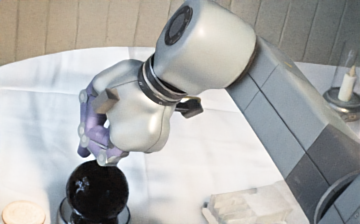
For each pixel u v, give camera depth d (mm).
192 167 1215
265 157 1277
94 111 806
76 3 2217
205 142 1286
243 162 1252
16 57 2295
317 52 2400
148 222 1075
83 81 1395
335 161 563
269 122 672
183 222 1089
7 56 2290
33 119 1255
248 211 1086
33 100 1307
